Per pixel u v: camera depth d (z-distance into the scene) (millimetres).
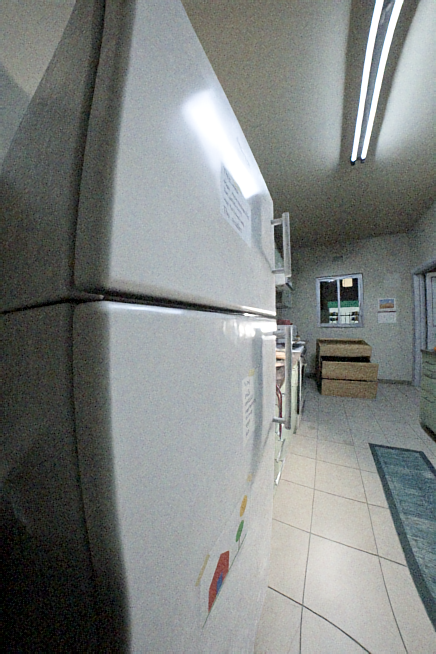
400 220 2772
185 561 199
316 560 729
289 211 2702
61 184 174
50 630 215
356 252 3559
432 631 508
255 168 479
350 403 2500
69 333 163
